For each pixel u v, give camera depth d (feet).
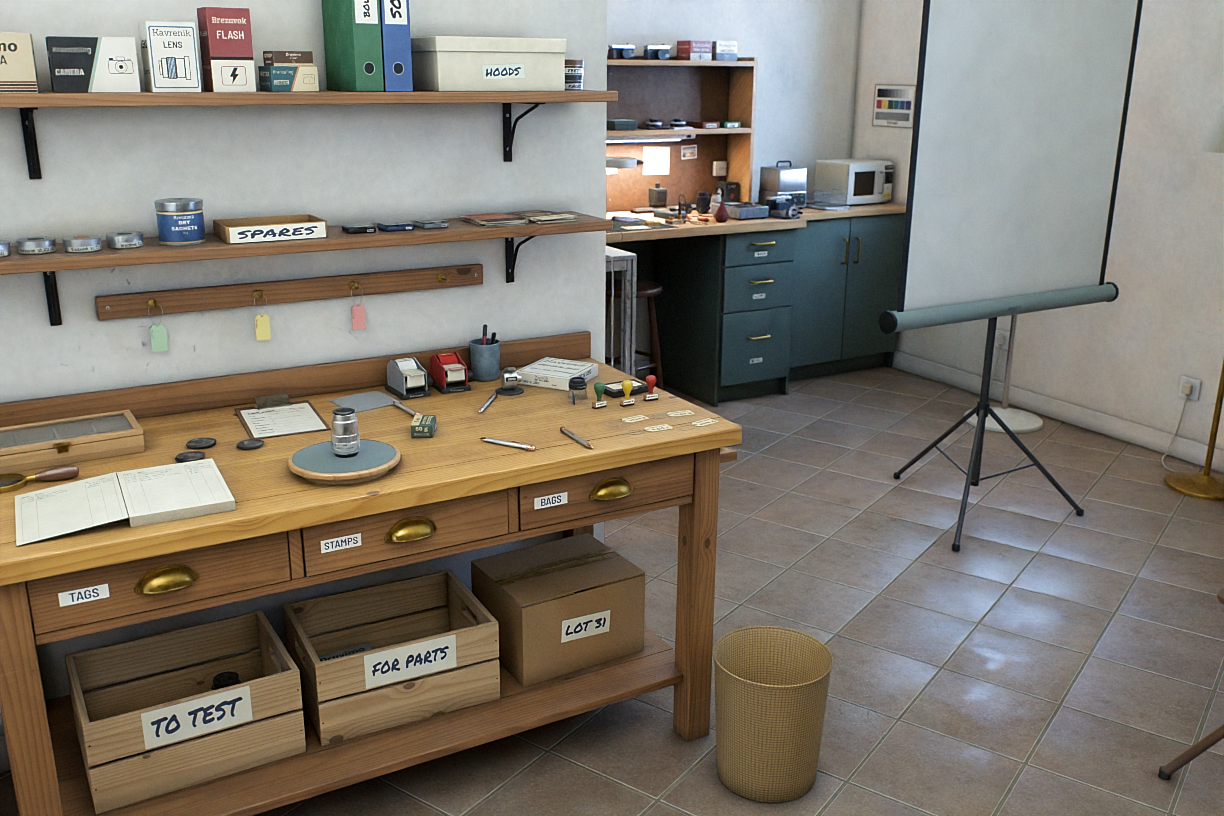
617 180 17.353
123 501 6.239
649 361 18.568
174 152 7.640
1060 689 9.315
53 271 7.008
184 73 7.051
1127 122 14.923
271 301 8.174
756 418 16.511
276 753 7.335
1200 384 14.526
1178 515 13.005
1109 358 15.677
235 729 7.146
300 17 7.825
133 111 7.446
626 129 16.676
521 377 8.828
